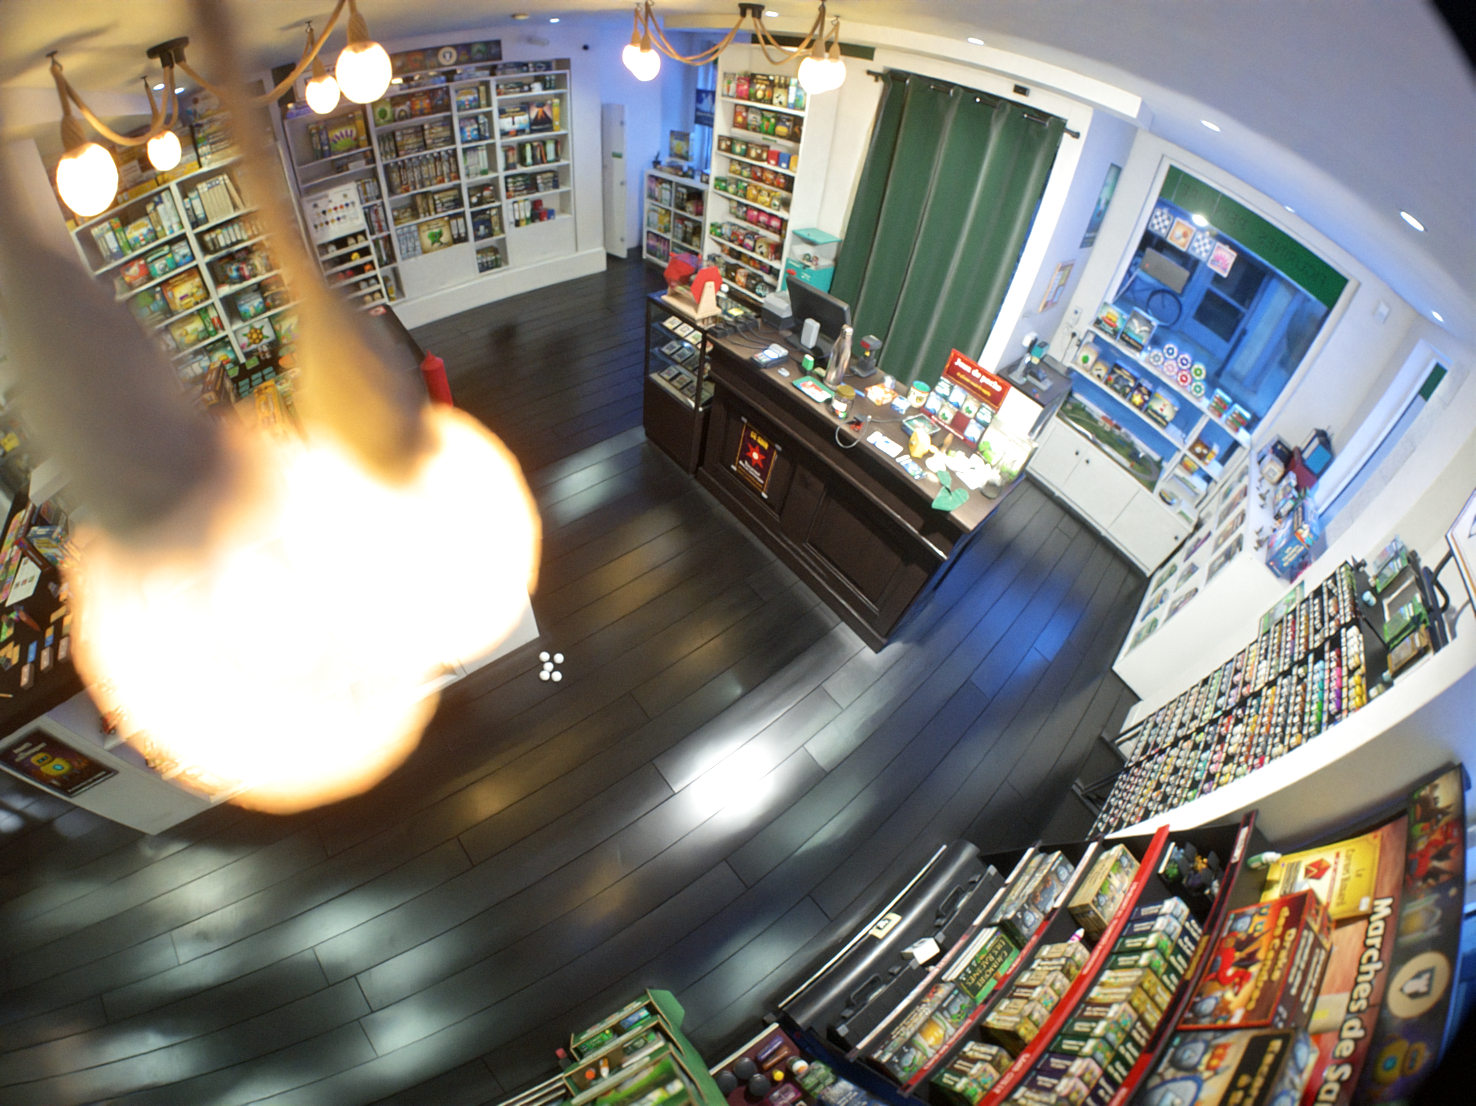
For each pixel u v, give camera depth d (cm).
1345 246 90.1
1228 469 227.3
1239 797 70.1
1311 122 28.7
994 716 219.6
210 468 11.2
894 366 307.9
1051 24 70.1
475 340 431.3
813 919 167.9
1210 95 54.9
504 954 159.2
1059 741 207.4
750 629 254.4
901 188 238.4
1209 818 76.4
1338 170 35.5
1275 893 46.4
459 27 260.9
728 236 345.9
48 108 54.6
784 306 239.4
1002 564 280.9
